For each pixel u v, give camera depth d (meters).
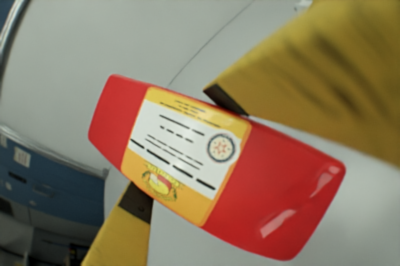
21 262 0.470
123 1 0.310
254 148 0.064
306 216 0.053
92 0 0.264
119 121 0.093
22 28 0.183
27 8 0.154
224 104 0.075
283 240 0.056
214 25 0.465
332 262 0.084
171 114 0.079
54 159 0.477
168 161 0.078
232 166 0.067
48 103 0.378
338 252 0.086
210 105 0.074
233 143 0.067
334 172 0.050
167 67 0.508
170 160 0.078
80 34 0.314
